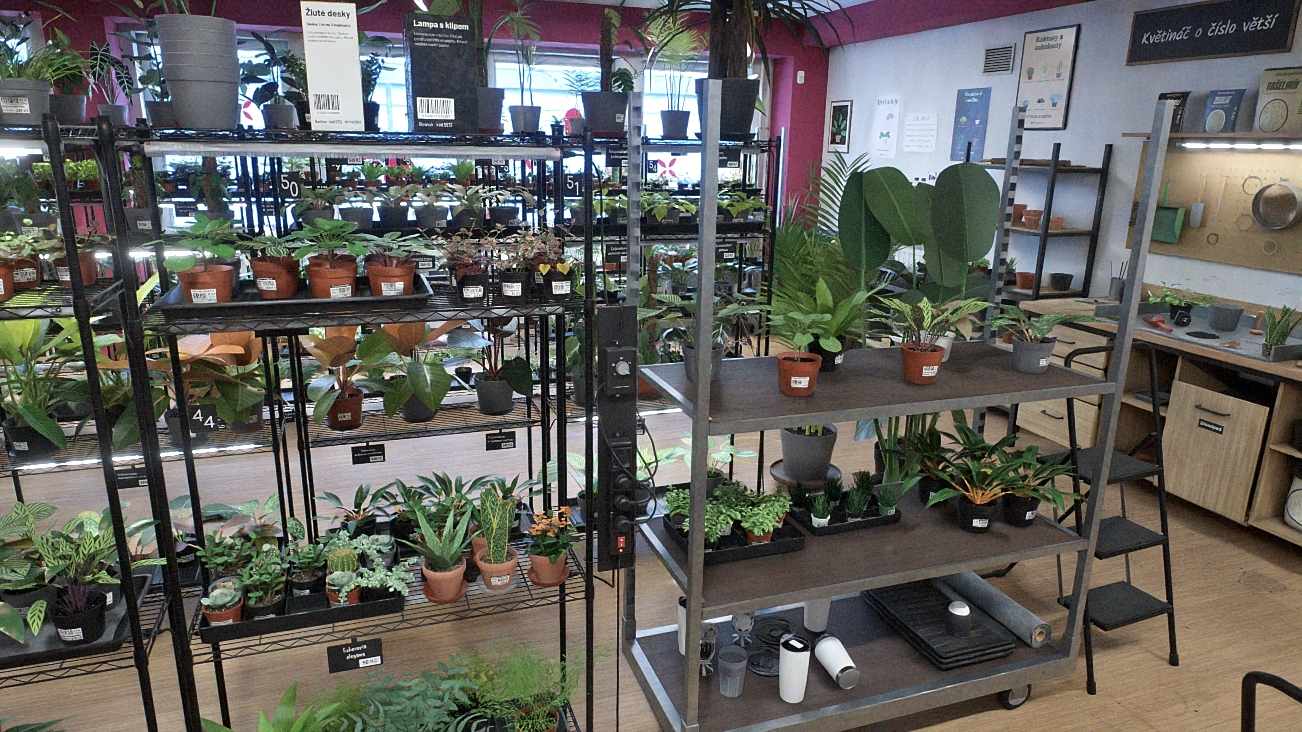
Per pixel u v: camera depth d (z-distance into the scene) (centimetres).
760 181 837.5
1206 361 384.7
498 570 204.5
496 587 207.5
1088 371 447.5
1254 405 365.0
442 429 323.7
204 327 178.6
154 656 290.0
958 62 621.2
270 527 324.0
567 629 310.6
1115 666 294.8
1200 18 442.5
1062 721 266.0
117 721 257.8
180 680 212.4
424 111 178.9
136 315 160.9
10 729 202.1
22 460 283.9
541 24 690.9
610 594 335.1
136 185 288.4
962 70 617.8
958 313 236.5
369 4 644.7
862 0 658.4
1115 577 355.9
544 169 341.1
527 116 526.3
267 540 321.2
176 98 163.9
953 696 250.5
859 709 238.6
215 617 184.7
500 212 314.2
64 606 180.5
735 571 231.0
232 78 166.4
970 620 266.5
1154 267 480.8
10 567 178.3
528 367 330.4
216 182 278.4
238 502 411.7
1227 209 435.5
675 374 240.4
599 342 193.1
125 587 173.1
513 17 322.2
